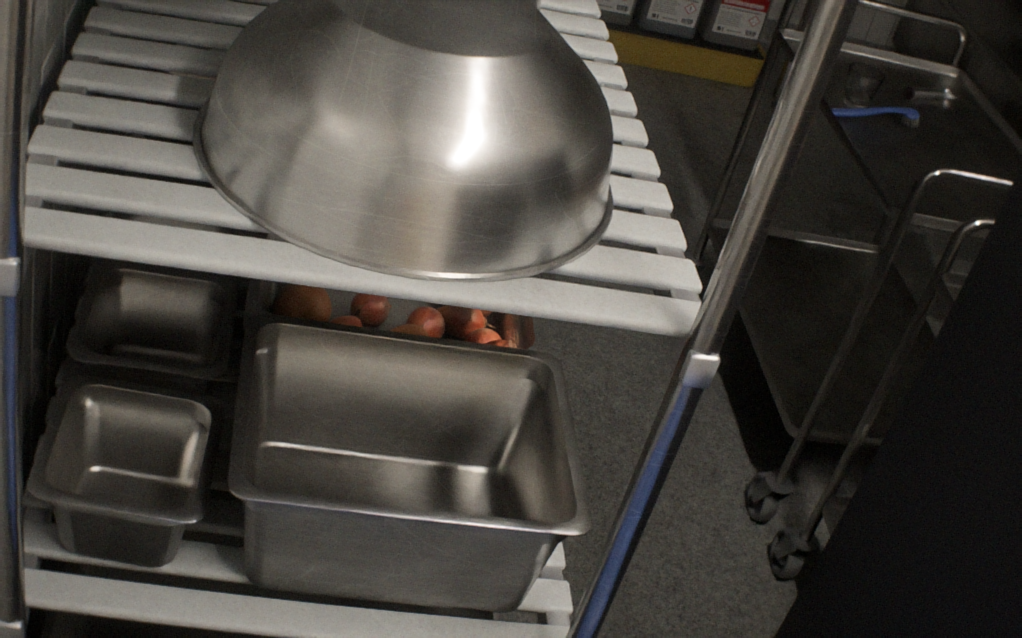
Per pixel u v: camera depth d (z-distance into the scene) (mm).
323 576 1187
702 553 2798
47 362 1446
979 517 1014
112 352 1418
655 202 1145
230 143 988
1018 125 4418
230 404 1402
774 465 3107
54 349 1491
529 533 1156
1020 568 941
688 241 3892
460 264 970
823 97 2820
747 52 4943
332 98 940
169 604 1159
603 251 1055
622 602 2626
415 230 949
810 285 3337
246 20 1266
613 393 3195
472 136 943
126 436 1257
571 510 1188
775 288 3282
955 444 1072
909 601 1101
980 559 1000
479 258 973
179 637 1579
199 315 1422
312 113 940
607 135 1047
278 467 1338
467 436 1386
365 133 931
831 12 814
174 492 1273
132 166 1006
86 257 1689
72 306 1611
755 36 4909
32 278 1256
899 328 3269
